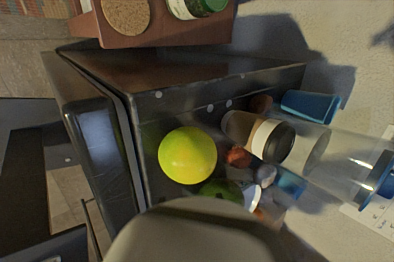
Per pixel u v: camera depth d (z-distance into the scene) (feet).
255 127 0.831
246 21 1.852
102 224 4.159
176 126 0.829
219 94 0.925
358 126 1.399
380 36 1.167
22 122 2.554
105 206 0.776
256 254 0.177
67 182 3.303
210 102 0.907
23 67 2.378
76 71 1.056
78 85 0.751
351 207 1.602
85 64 1.281
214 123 0.990
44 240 1.042
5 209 1.388
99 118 0.618
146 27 1.356
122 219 0.860
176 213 0.209
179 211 0.213
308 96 1.225
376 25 1.166
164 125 0.784
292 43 1.581
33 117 2.609
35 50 2.386
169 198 0.998
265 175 1.230
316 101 1.181
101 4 1.148
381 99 1.253
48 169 2.990
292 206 2.108
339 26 1.307
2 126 2.441
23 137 2.386
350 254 1.751
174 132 0.714
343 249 1.790
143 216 0.252
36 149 2.185
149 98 0.691
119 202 0.810
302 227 2.089
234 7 1.909
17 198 1.497
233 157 1.128
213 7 1.171
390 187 0.865
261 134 0.801
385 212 1.420
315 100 1.186
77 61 1.441
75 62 1.473
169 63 1.329
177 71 1.040
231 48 2.097
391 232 1.430
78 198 3.553
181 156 0.652
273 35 1.686
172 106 0.772
